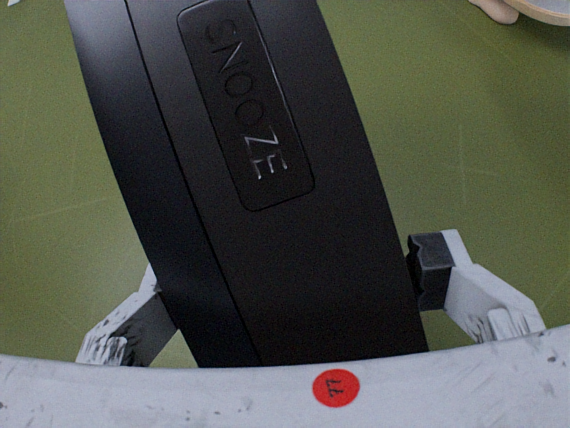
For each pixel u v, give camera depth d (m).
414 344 0.092
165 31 0.080
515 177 0.274
